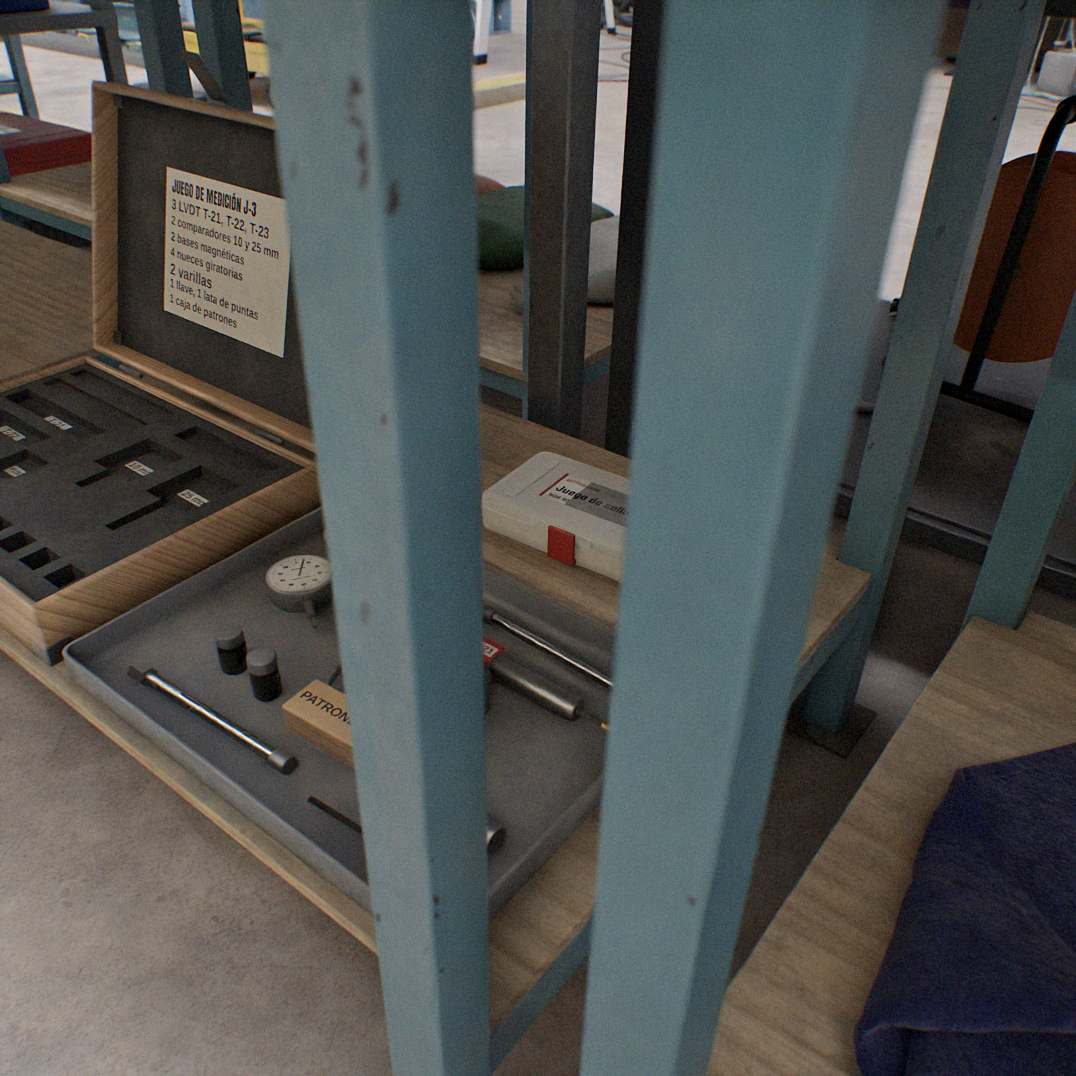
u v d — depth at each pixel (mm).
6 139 2176
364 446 299
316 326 288
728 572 231
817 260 184
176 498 907
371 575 329
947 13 4741
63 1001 764
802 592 255
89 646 764
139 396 1058
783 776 970
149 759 694
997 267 1162
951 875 603
